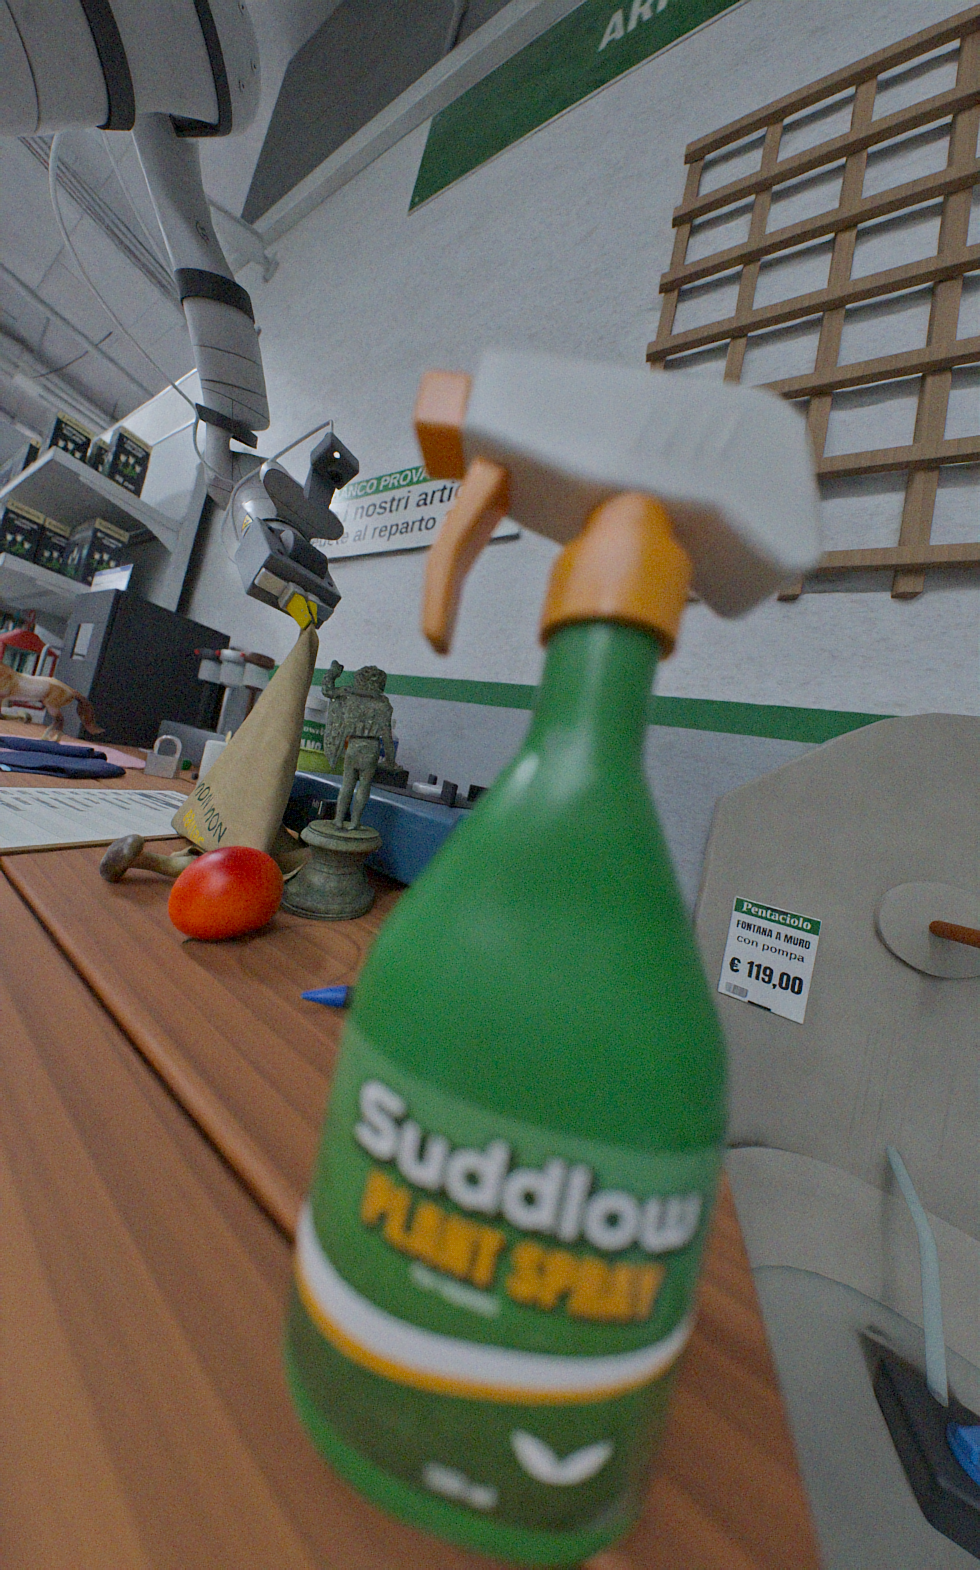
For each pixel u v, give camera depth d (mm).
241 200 2147
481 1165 53
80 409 3467
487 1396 51
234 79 274
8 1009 125
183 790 541
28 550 1115
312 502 353
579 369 74
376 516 875
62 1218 78
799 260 544
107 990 144
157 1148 95
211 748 577
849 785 412
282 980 174
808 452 69
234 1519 50
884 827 395
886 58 497
